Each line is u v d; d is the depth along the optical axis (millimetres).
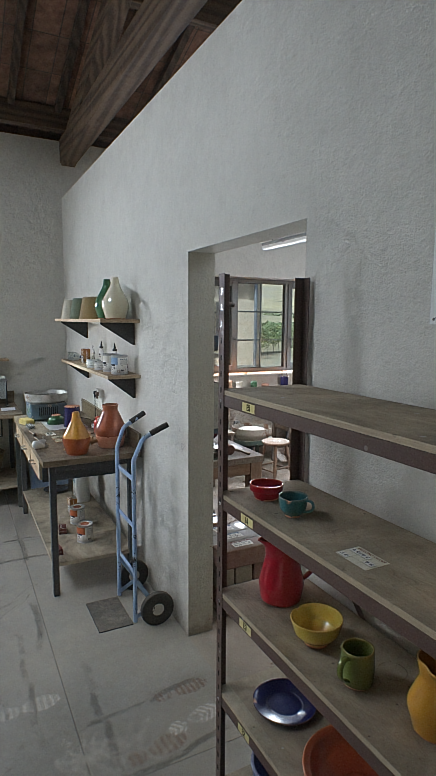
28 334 5445
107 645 2838
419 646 981
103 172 3949
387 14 1395
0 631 2957
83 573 3640
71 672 2618
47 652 2774
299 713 1675
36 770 2048
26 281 5372
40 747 2158
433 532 1353
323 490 1756
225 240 2277
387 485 1490
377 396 1506
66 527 3775
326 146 1646
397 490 1457
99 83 3895
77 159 5252
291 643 1465
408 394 1403
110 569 3702
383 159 1436
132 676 2593
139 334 3398
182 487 2879
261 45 1942
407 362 1400
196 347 2724
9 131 5280
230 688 1799
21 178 5231
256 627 1540
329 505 1592
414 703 1134
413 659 1399
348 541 1332
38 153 5273
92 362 3887
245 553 3149
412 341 1380
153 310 3137
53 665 2670
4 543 4116
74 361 4458
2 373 5377
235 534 3326
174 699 2438
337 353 1653
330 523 1450
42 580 3538
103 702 2415
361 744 1145
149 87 4924
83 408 4845
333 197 1629
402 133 1372
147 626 3017
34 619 3078
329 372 1694
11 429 5391
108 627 2996
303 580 1677
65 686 2518
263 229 1999
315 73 1674
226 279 1631
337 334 1648
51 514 3249
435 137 1281
